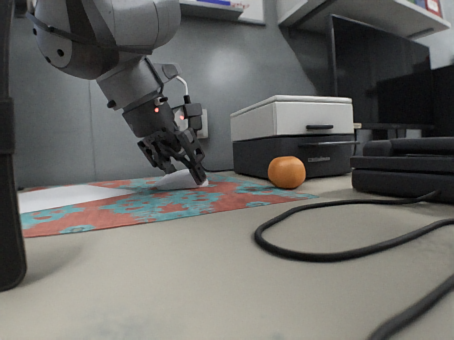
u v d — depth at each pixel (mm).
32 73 611
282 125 469
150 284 129
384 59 745
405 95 794
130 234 213
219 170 768
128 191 445
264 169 519
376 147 320
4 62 115
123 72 348
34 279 132
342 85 674
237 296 115
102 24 223
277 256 156
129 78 353
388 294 105
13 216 120
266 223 211
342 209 259
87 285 128
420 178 261
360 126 708
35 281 130
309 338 84
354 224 208
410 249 148
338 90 669
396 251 148
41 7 208
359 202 277
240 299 112
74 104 654
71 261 159
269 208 281
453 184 229
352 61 687
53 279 133
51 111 634
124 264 154
